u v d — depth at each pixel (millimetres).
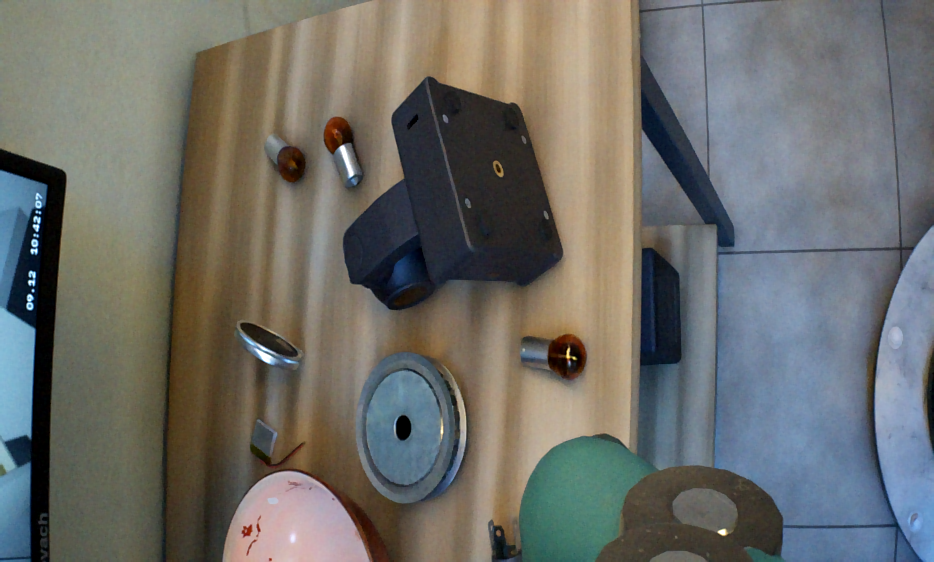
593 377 496
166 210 700
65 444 582
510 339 526
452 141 456
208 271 667
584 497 96
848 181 1091
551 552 97
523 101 540
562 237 516
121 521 635
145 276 675
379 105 598
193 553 645
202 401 655
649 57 1269
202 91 699
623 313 491
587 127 516
